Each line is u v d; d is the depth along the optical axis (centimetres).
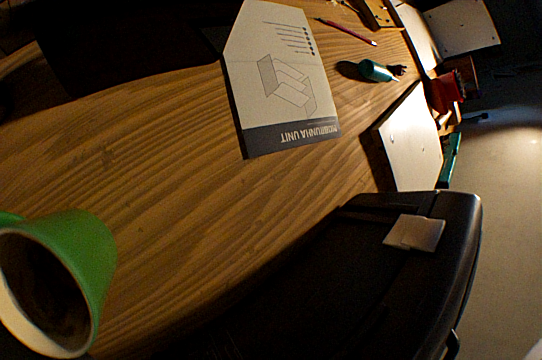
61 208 12.9
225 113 19.8
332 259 19.2
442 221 13.7
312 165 24.8
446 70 58.4
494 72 93.6
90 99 13.9
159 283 16.9
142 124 16.3
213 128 19.3
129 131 15.8
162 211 17.2
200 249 18.7
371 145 30.7
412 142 35.6
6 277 5.5
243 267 20.7
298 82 23.6
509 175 32.2
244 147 20.7
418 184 37.1
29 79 10.3
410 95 36.7
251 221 21.1
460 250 10.8
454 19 48.4
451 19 49.7
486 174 40.4
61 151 12.8
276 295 18.5
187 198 18.2
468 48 51.3
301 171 24.0
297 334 13.0
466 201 13.9
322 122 25.3
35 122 11.3
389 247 15.8
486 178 39.4
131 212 16.0
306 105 24.1
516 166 31.4
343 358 9.1
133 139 16.0
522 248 17.2
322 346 11.0
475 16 37.9
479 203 12.8
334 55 27.3
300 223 24.0
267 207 22.0
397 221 17.5
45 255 11.2
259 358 12.2
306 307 15.3
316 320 13.5
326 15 27.1
